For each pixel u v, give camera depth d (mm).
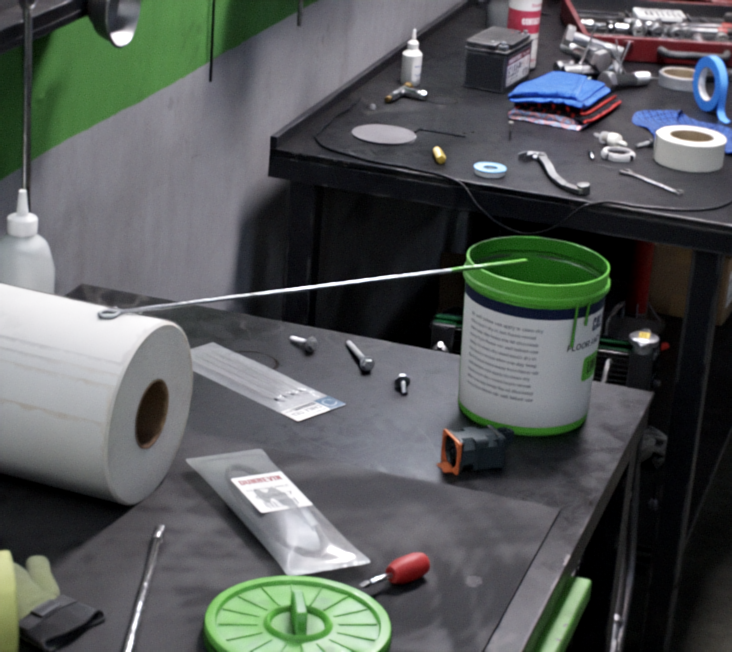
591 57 4163
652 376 4296
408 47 4016
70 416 2178
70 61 2838
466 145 3679
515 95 3847
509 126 3722
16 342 2216
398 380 2633
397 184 3523
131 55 3035
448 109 3893
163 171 3234
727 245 3374
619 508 2686
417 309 4952
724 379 4442
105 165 3014
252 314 3773
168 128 3223
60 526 2212
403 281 4778
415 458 2444
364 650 1988
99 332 2211
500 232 5267
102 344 2197
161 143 3206
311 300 3697
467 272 2522
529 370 2493
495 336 2494
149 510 2261
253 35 3519
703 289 3443
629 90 4122
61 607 2014
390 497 2334
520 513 2320
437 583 2154
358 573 2162
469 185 3482
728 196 3507
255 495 2249
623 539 2735
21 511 2238
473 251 2565
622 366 3383
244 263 3680
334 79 4000
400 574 2131
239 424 2498
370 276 4497
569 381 2514
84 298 2849
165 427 2299
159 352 2246
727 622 3861
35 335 2218
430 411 2576
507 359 2495
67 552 2160
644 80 4148
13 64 2675
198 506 2279
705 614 3884
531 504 2343
